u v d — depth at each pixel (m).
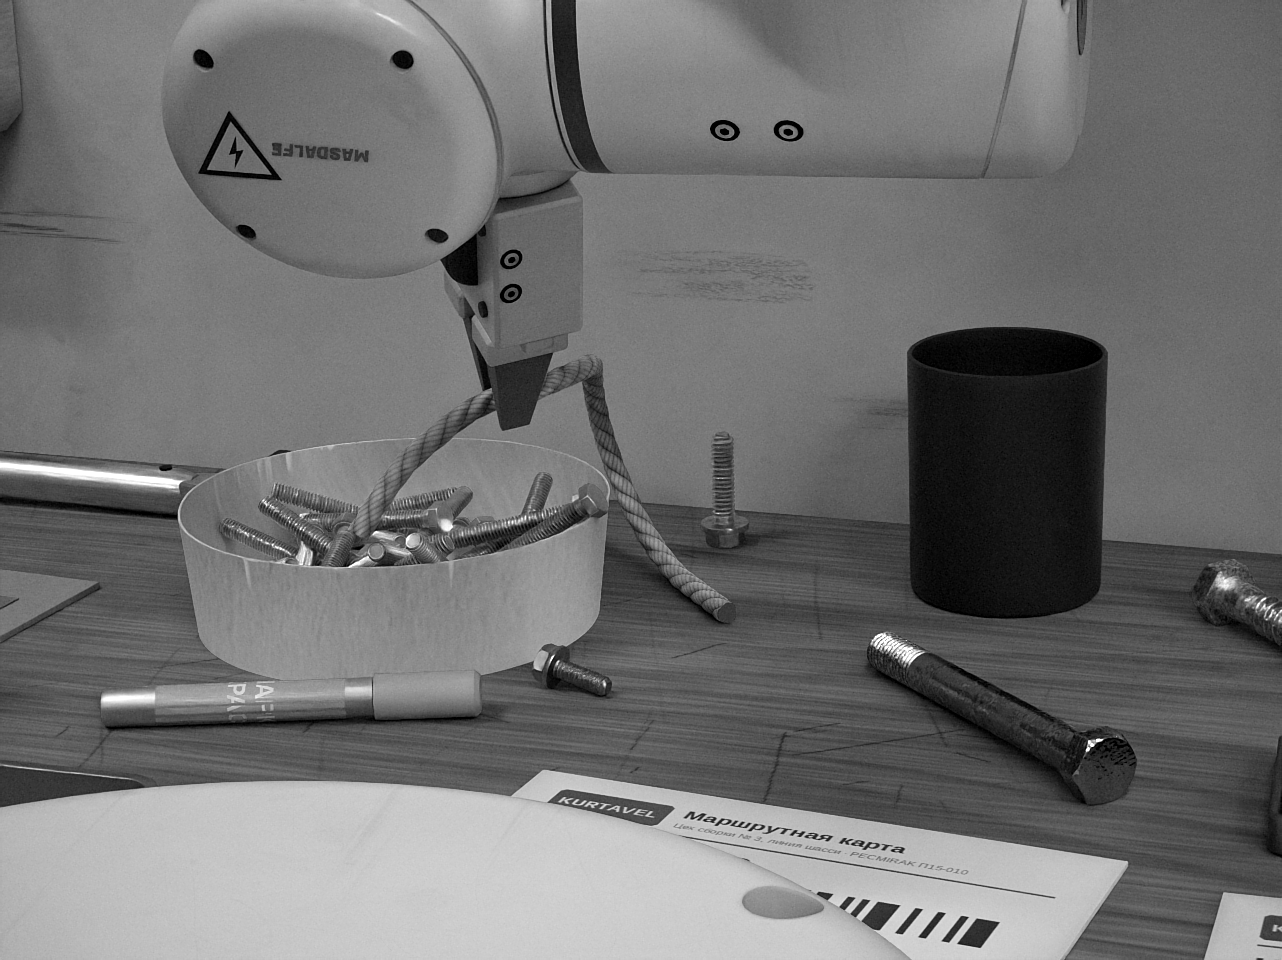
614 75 0.783
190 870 0.287
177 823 0.299
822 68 0.764
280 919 0.276
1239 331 1.186
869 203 1.225
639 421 1.292
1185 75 1.163
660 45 0.776
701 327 1.268
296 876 0.285
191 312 1.357
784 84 0.773
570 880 0.282
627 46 0.778
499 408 1.076
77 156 1.353
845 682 1.070
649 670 1.088
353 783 0.308
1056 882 0.895
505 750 1.017
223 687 1.043
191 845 0.293
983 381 1.102
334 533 1.136
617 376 1.290
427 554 1.062
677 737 1.023
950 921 0.871
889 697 1.054
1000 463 1.110
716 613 1.132
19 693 1.085
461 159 0.774
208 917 0.277
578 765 1.001
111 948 0.271
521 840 0.292
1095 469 1.129
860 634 1.119
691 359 1.275
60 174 1.359
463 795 0.304
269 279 1.337
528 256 1.003
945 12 0.750
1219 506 1.210
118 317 1.371
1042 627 1.120
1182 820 0.941
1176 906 0.880
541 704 1.058
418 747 1.022
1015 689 1.058
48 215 1.368
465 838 0.293
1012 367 1.177
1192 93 1.164
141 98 1.332
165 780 1.000
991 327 1.174
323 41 0.757
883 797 0.967
